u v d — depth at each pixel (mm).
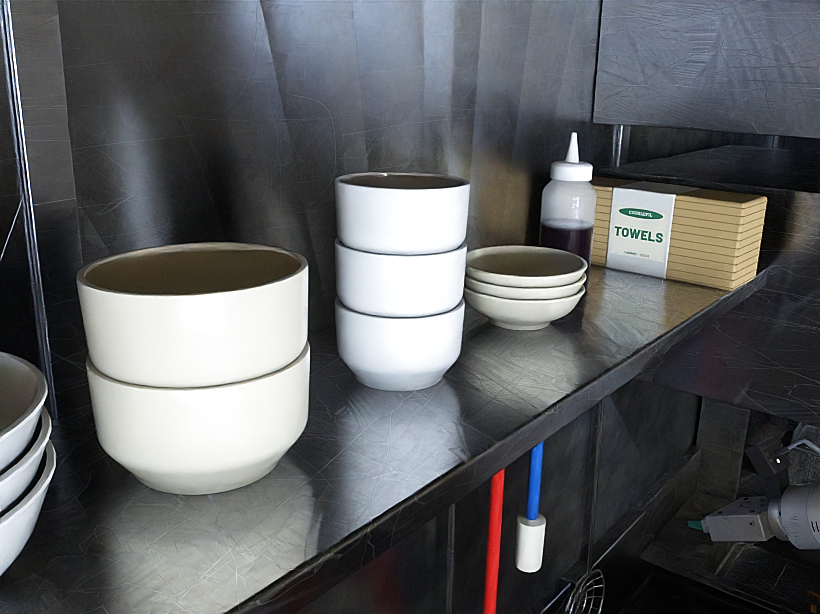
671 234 912
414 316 563
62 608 346
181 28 551
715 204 871
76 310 525
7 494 310
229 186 613
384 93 733
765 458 981
